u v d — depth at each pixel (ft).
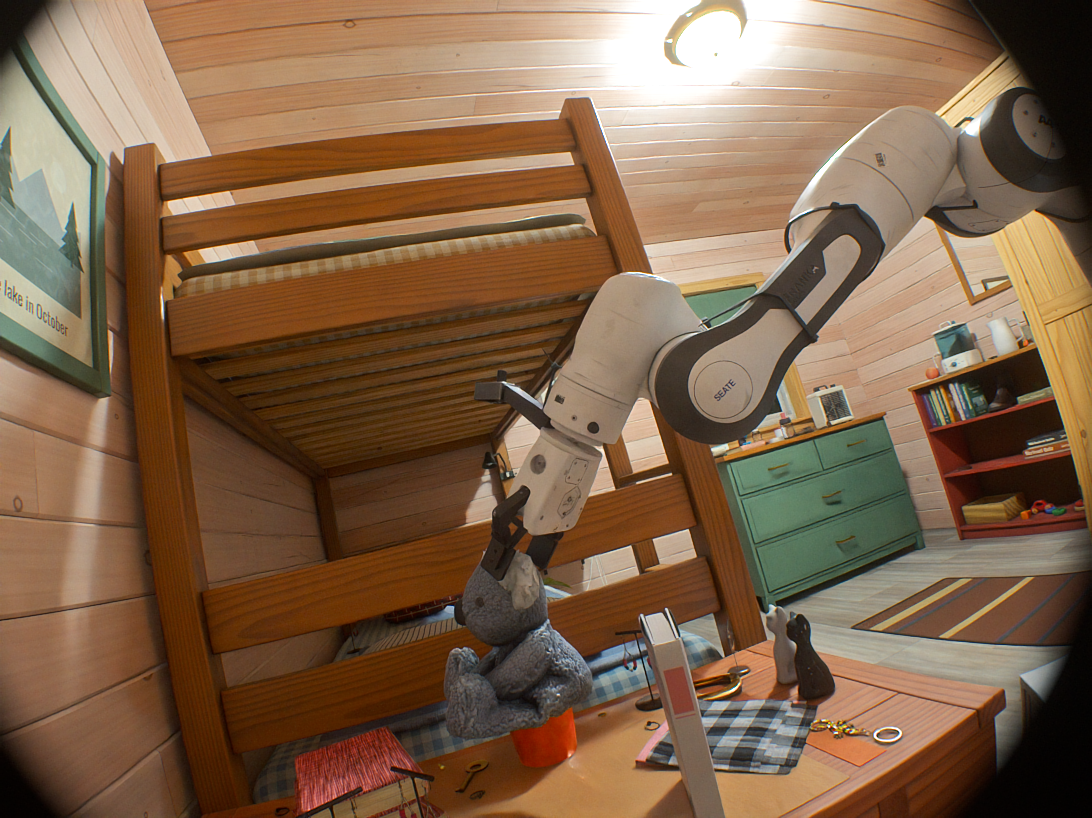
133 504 2.855
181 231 3.322
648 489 3.447
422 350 4.693
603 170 3.937
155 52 4.395
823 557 9.181
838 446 9.798
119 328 3.086
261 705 2.751
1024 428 8.547
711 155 9.050
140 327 3.066
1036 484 8.431
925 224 9.768
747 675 2.659
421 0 5.015
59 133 2.510
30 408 2.063
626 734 2.371
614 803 1.815
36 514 1.974
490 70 6.159
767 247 12.652
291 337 3.321
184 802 2.490
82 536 2.276
